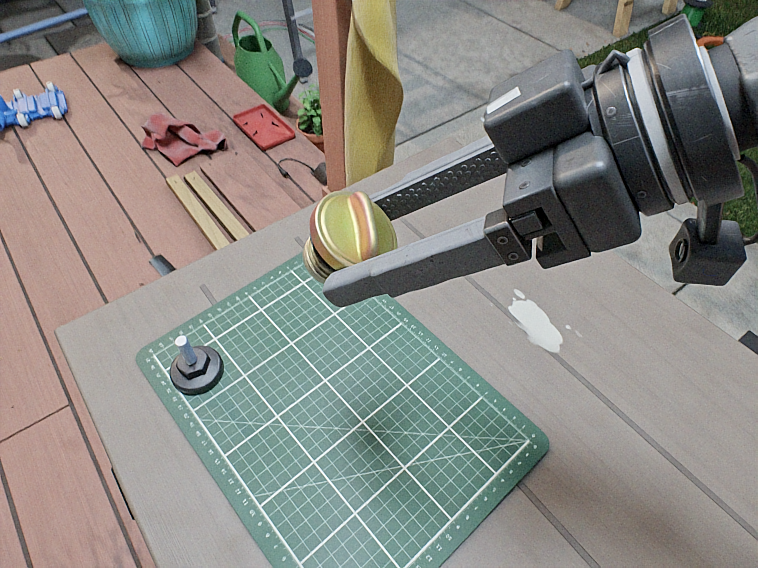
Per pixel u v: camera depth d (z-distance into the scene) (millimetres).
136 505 377
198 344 460
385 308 487
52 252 1274
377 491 381
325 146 1246
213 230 1278
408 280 235
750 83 163
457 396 430
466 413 421
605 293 504
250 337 465
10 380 1052
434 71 2621
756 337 480
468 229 213
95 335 469
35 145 1545
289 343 462
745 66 166
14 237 1305
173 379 429
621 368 452
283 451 400
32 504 901
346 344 462
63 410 1011
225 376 440
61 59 1865
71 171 1470
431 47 2779
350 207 277
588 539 365
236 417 417
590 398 434
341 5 934
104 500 906
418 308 491
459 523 368
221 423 414
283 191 1386
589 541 364
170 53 1800
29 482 924
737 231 232
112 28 1682
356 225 272
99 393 433
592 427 417
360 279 248
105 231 1321
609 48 2758
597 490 386
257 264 524
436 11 3055
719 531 369
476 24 2954
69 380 1053
